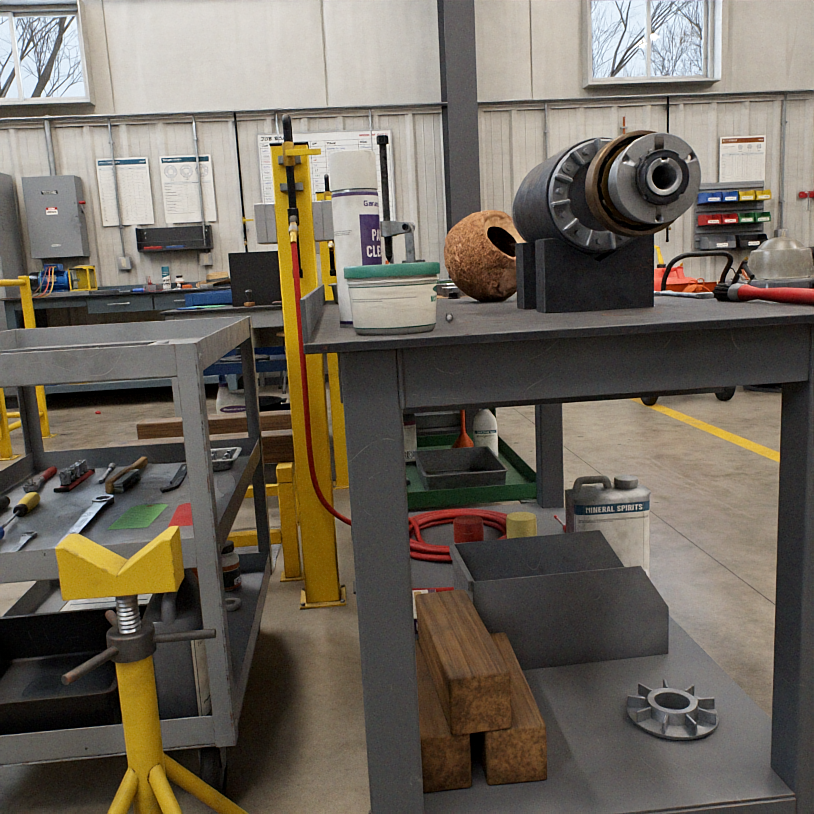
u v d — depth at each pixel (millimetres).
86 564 1042
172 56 6750
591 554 1653
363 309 934
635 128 7069
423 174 6972
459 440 3395
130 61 6739
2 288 6360
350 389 929
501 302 1618
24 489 1843
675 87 7184
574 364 948
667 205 951
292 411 2214
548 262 1172
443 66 6800
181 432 2874
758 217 7104
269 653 2037
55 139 6649
